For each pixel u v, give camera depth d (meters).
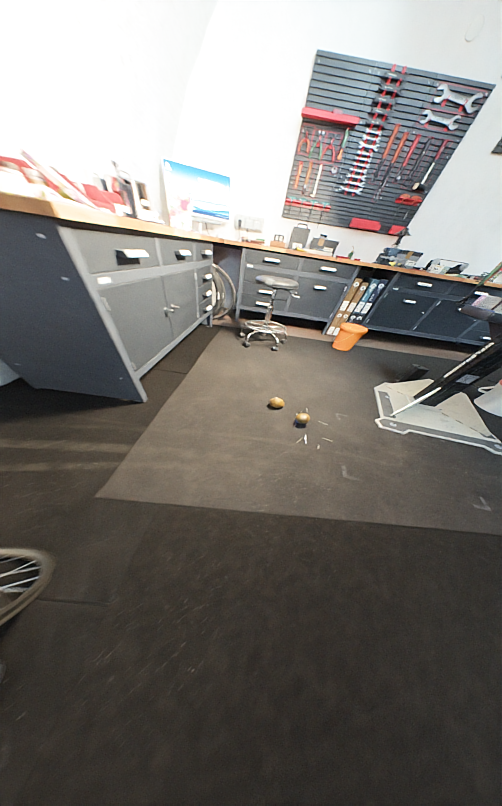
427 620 0.519
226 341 1.812
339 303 2.046
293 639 0.464
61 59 0.824
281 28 1.251
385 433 1.086
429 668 0.456
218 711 0.381
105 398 1.025
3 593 0.428
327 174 1.702
